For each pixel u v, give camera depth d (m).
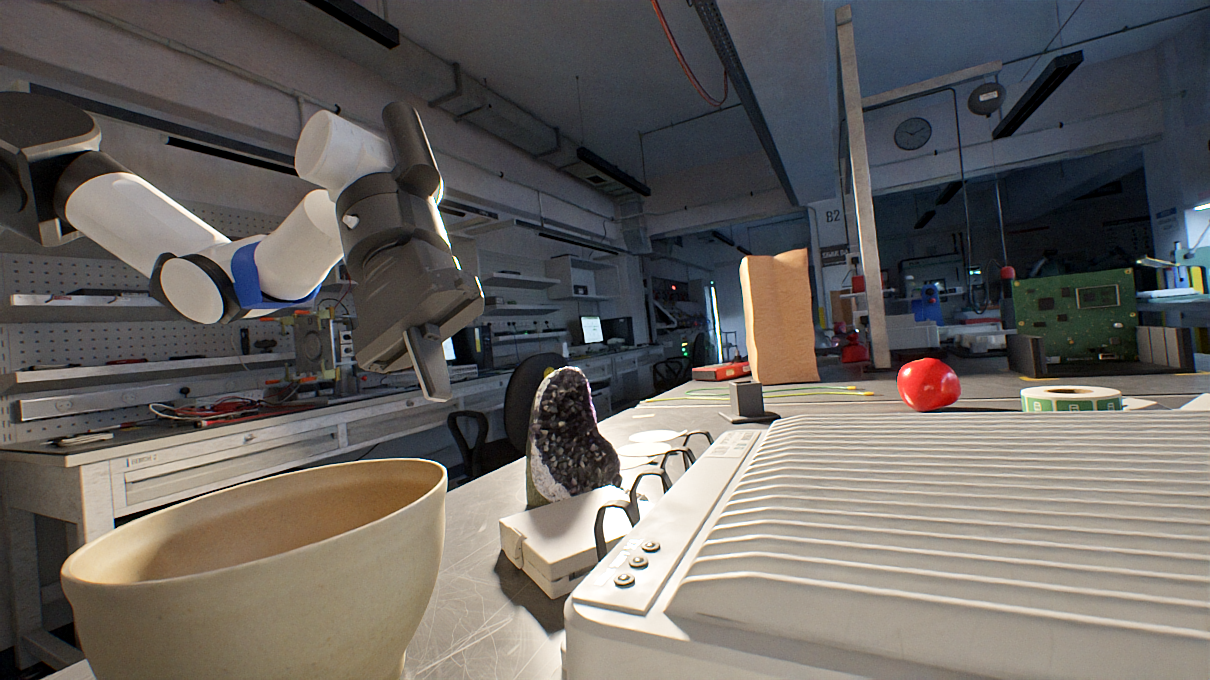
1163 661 0.105
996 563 0.141
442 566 0.390
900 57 3.924
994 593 0.129
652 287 7.079
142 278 2.102
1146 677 0.106
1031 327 1.061
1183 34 3.931
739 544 0.174
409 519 0.226
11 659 1.717
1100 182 5.862
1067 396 0.559
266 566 0.181
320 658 0.196
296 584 0.188
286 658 0.188
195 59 2.288
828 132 3.333
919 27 3.524
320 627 0.194
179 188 2.302
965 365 1.251
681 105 4.380
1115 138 4.321
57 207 0.536
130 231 0.535
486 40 3.169
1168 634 0.105
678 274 9.315
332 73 2.927
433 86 3.286
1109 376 0.905
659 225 6.368
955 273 8.396
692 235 9.963
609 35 3.248
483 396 2.827
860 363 1.543
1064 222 8.540
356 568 0.204
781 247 10.758
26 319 1.757
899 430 0.306
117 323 2.015
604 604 0.164
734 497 0.230
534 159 4.857
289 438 1.843
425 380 0.351
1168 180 4.199
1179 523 0.153
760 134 3.219
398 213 0.390
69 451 1.319
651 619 0.154
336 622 0.198
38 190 0.531
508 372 3.049
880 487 0.214
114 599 0.172
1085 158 5.625
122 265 2.047
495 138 4.315
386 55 2.896
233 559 0.286
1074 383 0.873
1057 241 8.591
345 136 0.412
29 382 1.653
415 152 0.415
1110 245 8.262
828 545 0.162
